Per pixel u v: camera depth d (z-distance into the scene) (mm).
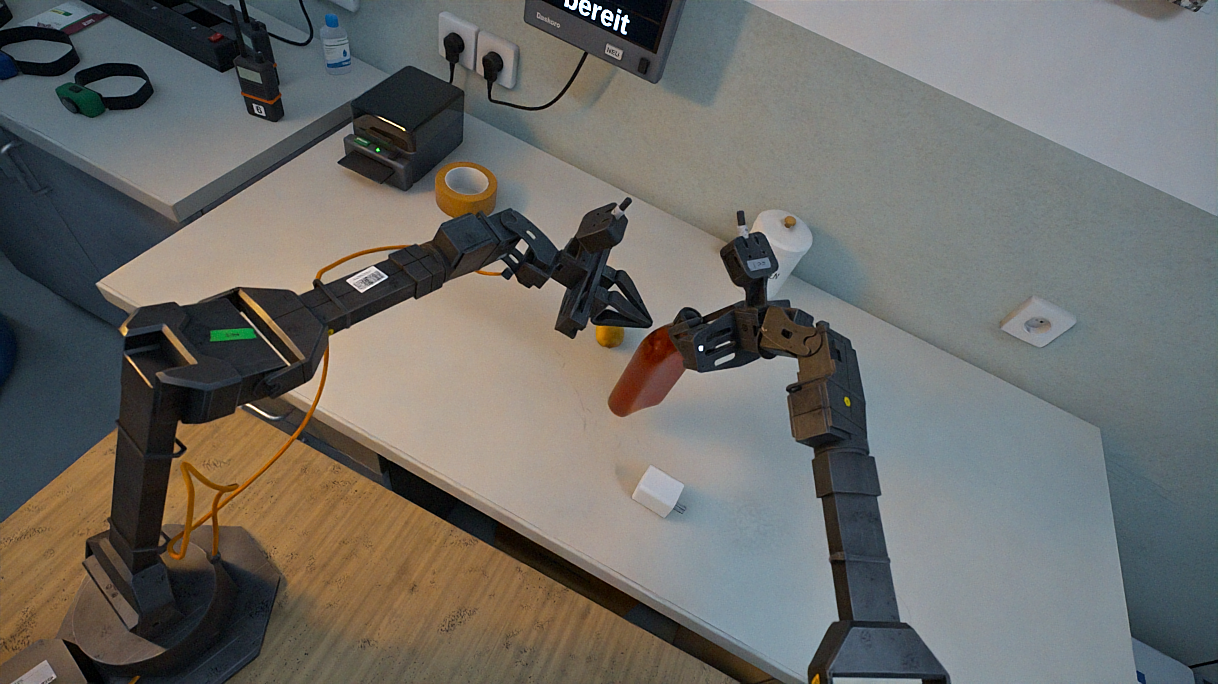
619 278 710
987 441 1059
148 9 1148
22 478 1436
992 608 863
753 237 603
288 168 1055
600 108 1160
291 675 665
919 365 1136
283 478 789
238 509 753
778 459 930
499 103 1200
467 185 1130
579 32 967
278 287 902
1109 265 965
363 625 710
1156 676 1360
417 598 741
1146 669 1365
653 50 936
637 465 865
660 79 987
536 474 820
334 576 734
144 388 421
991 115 890
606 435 883
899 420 1039
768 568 818
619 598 1462
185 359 427
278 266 925
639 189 1253
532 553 1506
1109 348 1060
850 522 473
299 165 1066
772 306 593
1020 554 931
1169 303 966
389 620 719
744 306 613
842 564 459
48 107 1008
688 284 1119
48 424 1522
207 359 432
